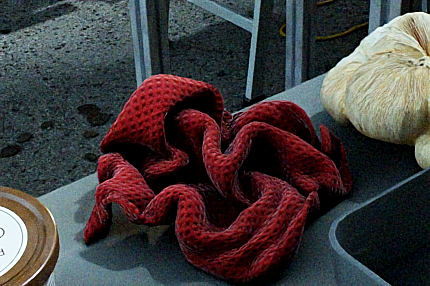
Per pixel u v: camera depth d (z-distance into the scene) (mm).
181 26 2397
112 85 2147
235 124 513
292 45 1478
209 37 2315
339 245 357
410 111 467
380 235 390
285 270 441
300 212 430
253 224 444
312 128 499
